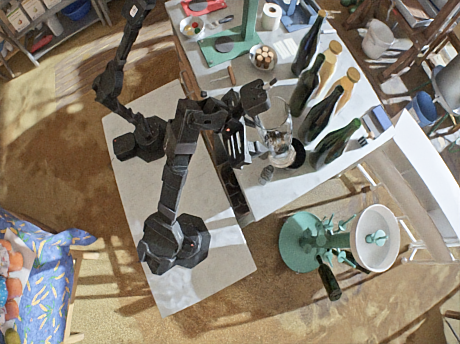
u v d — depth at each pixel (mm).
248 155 436
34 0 1441
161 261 514
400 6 1399
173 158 410
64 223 1555
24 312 712
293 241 1529
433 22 1292
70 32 1919
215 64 948
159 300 887
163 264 513
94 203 1605
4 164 1666
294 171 840
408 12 1353
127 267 1494
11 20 1413
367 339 1361
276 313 1434
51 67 1947
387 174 1208
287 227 1554
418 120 1644
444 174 937
